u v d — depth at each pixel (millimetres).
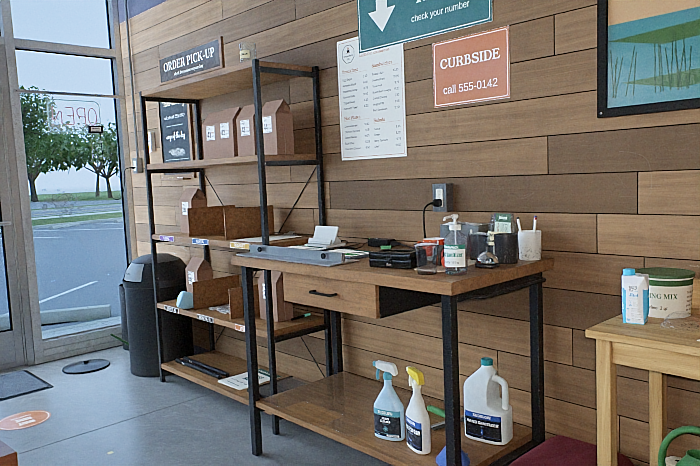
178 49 4039
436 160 2577
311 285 2338
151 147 4393
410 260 2080
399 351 2839
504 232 2237
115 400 3542
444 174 2553
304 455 2738
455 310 1889
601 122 2059
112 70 4687
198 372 3597
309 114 3144
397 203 2760
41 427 3199
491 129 2369
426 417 2143
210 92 3604
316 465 2640
